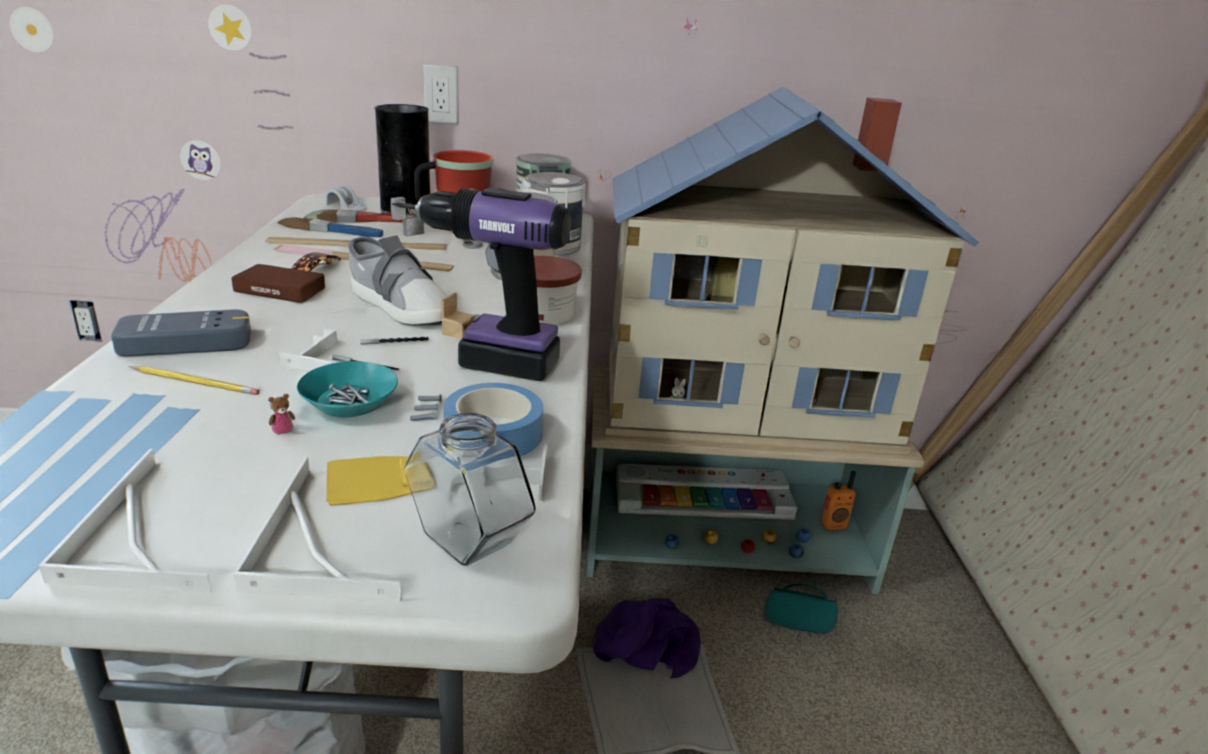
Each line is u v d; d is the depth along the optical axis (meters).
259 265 1.215
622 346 1.528
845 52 1.600
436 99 1.648
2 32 1.610
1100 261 1.785
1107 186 1.710
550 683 1.495
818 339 1.514
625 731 1.408
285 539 0.692
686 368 1.866
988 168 1.697
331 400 0.894
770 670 1.557
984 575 1.578
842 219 1.500
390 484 0.769
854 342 1.516
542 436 0.871
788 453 1.601
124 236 1.797
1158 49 1.588
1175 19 1.563
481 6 1.574
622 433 1.610
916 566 1.867
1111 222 1.653
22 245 1.811
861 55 1.602
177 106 1.669
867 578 1.803
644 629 1.523
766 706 1.478
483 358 0.987
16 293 1.863
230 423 0.855
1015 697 1.534
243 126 1.685
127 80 1.647
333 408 0.856
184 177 1.735
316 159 1.713
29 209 1.773
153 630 0.614
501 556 0.690
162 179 1.738
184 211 1.769
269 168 1.723
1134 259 1.597
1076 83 1.619
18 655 1.475
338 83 1.643
